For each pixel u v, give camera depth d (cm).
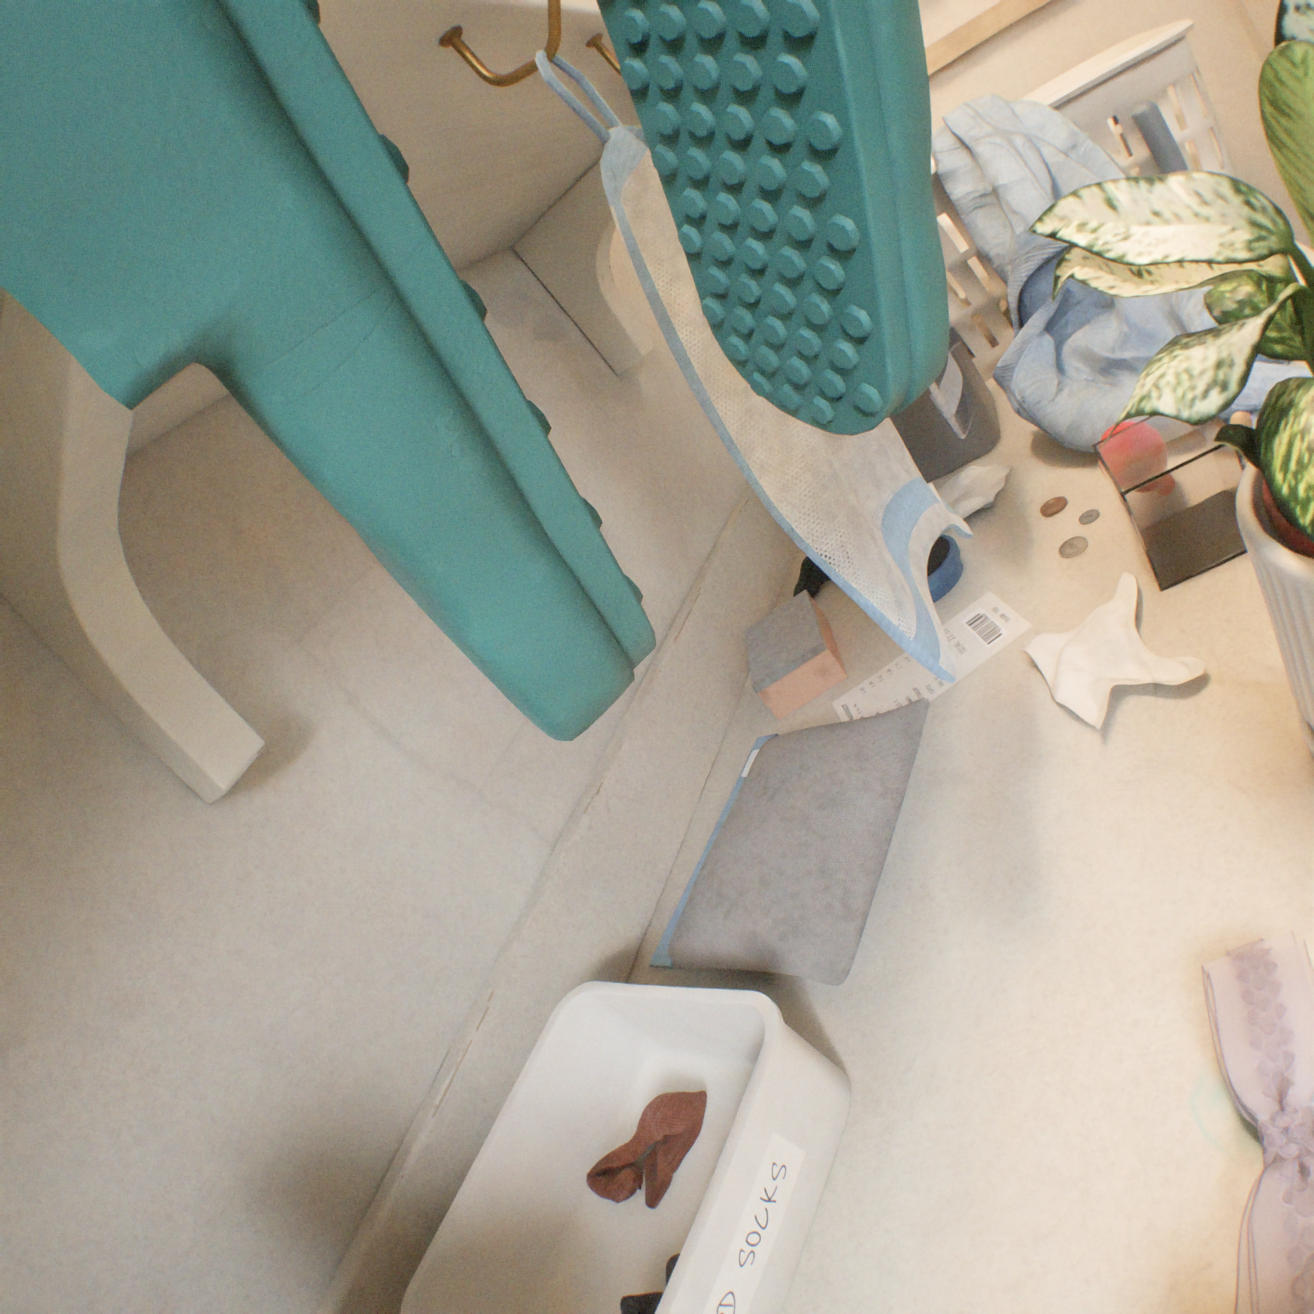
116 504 25.9
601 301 69.0
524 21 26.0
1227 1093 21.0
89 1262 22.4
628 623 5.5
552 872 48.0
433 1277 29.2
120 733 32.3
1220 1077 21.6
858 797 42.2
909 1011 33.7
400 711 45.3
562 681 5.3
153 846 32.0
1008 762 41.3
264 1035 33.0
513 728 51.5
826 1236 27.2
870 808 41.7
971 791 41.7
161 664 30.9
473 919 44.5
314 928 37.0
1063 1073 26.2
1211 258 18.0
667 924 51.3
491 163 41.2
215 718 32.7
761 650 64.1
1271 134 14.6
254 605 39.9
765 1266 25.3
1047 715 41.8
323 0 16.1
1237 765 30.3
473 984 42.9
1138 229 19.7
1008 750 42.0
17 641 29.3
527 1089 36.0
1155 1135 21.8
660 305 24.6
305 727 40.3
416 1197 33.6
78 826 29.4
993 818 39.1
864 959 38.0
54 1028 25.6
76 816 29.5
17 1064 23.8
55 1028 25.6
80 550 25.3
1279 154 14.9
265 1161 30.4
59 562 24.4
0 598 29.0
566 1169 36.1
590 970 47.2
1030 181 54.8
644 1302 26.9
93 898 29.0
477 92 30.0
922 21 85.0
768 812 45.0
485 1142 34.1
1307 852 24.9
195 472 39.0
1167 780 32.7
